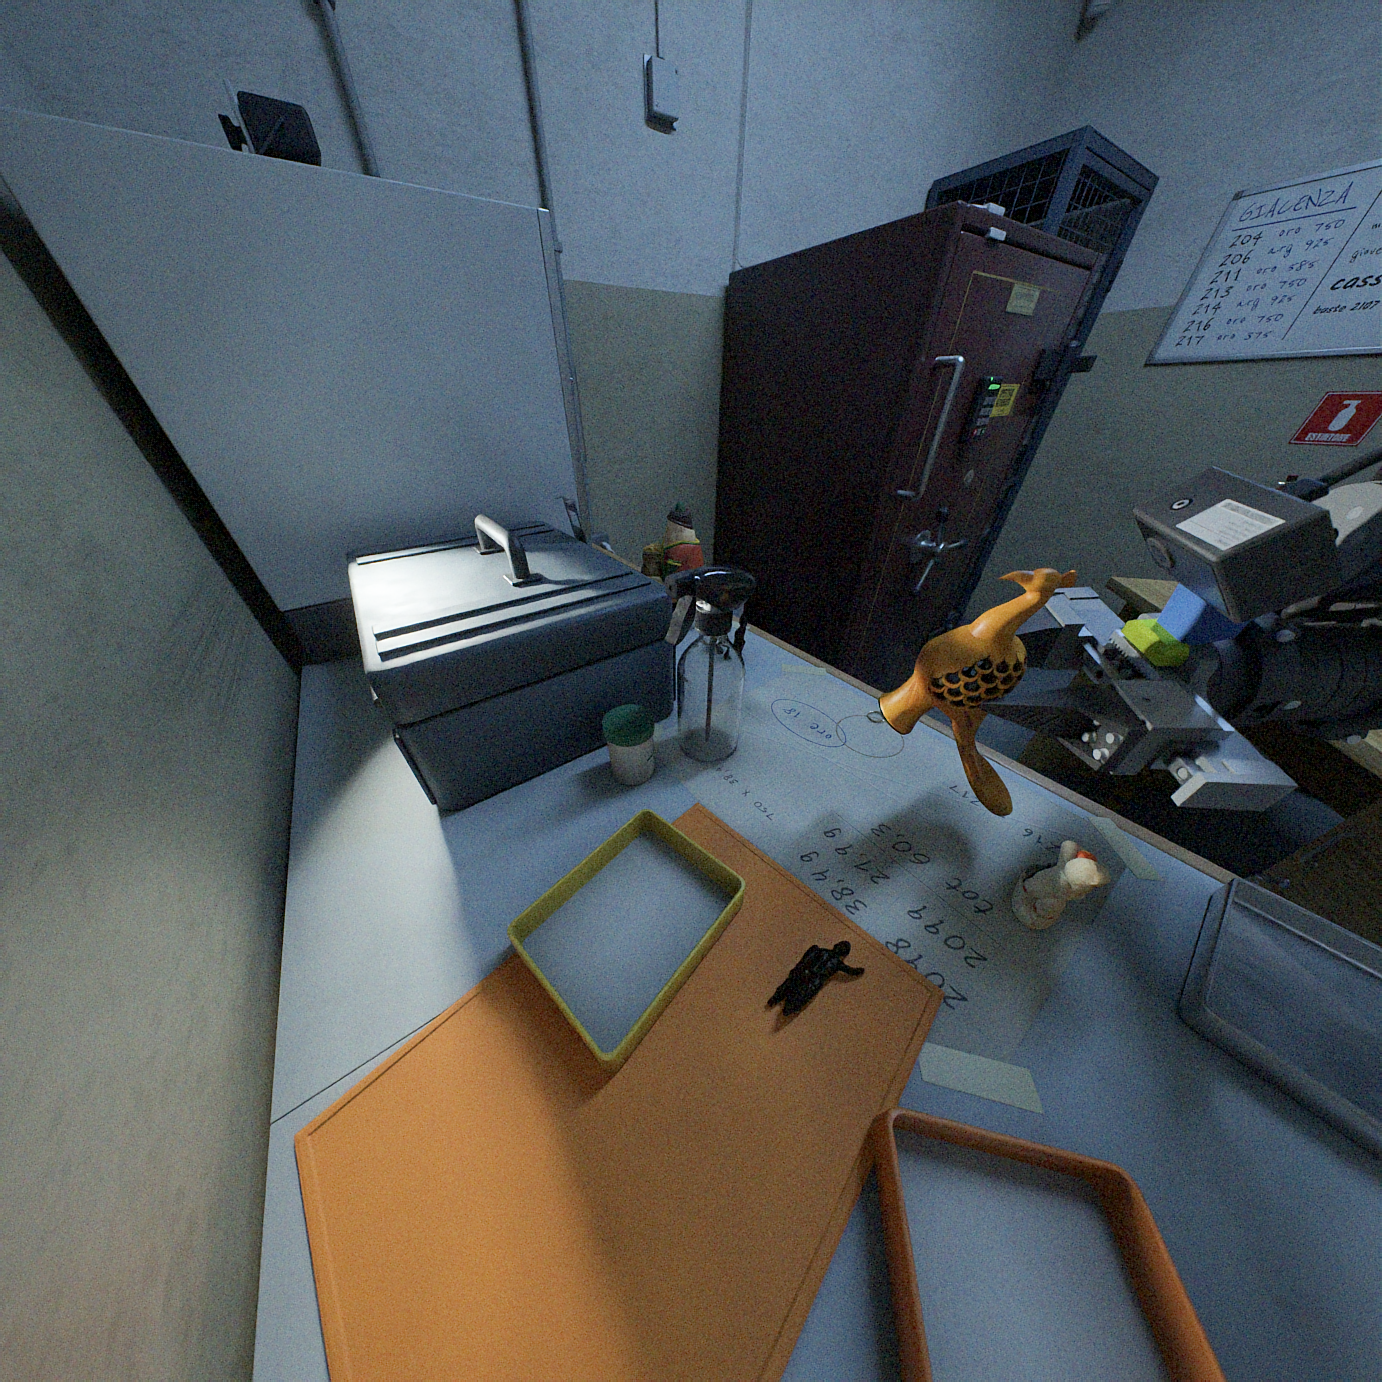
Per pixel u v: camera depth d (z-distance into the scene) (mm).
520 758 395
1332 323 1330
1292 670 216
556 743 411
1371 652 213
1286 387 1435
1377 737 656
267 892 331
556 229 963
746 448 1392
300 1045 248
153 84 638
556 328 572
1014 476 2109
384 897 321
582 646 373
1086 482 1909
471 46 785
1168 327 1578
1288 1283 176
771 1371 161
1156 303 1588
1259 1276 178
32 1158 143
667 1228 189
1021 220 1748
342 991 270
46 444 300
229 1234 194
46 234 347
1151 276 1576
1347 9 1166
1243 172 1365
